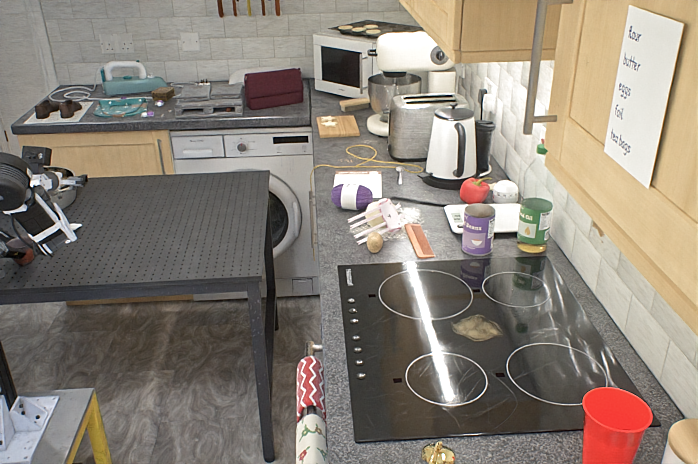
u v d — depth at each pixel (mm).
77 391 1913
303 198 2958
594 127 738
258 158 2860
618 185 675
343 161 2277
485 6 1386
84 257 2057
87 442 2388
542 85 1782
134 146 2781
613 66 687
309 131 2826
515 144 2037
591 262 1515
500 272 1593
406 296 1505
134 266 1998
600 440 979
